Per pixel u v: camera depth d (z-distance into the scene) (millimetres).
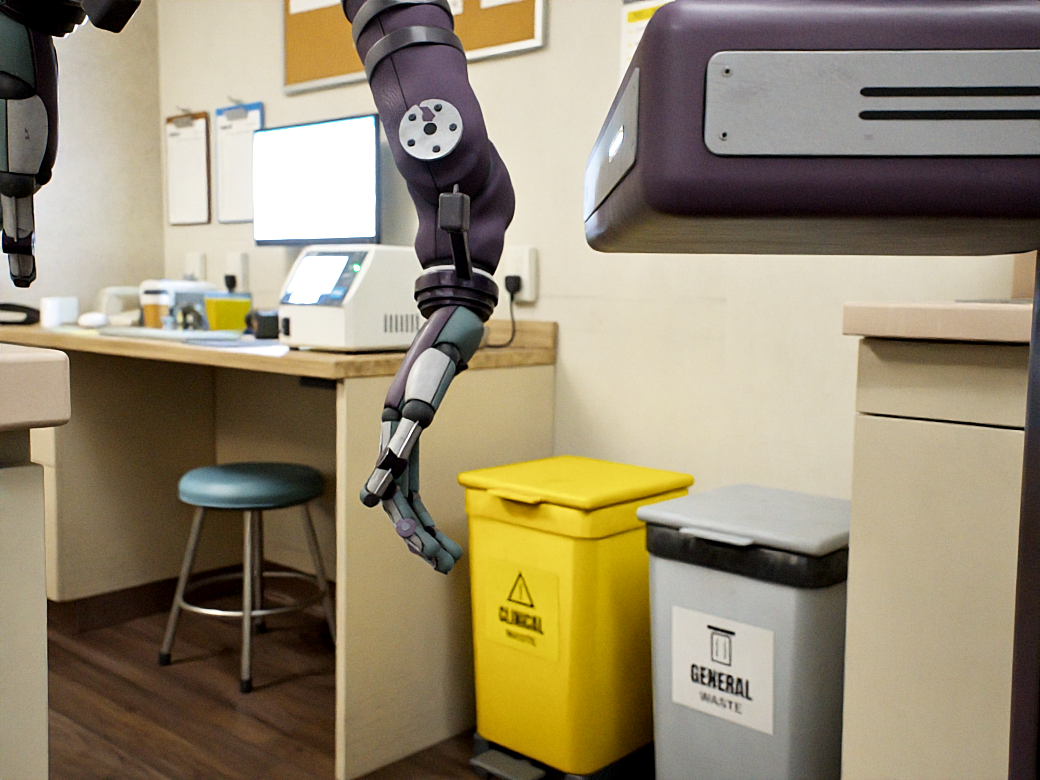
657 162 393
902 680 1242
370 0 781
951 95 384
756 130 386
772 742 1530
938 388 1192
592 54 2161
